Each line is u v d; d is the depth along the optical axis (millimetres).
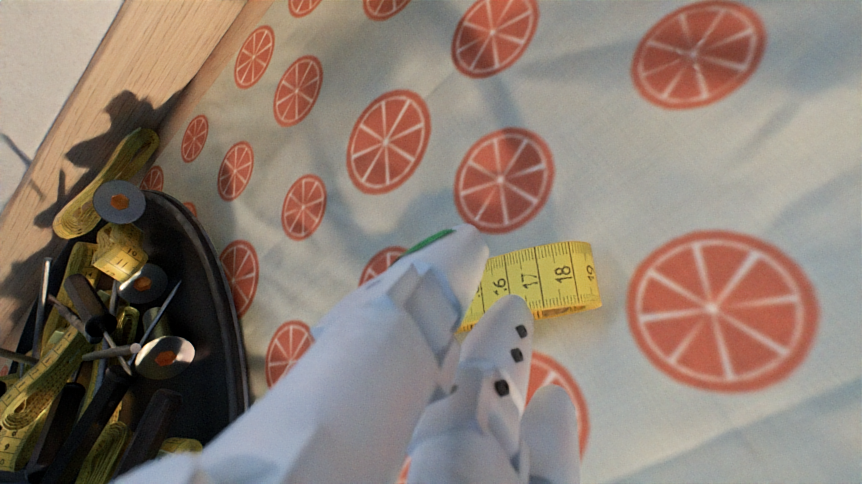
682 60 148
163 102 377
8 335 537
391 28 236
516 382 74
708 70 143
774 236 125
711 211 135
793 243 122
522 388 75
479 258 84
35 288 492
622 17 163
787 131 127
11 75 336
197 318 285
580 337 150
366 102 236
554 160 168
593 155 159
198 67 365
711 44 143
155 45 339
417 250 72
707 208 135
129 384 271
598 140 159
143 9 317
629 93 156
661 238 141
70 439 260
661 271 139
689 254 136
